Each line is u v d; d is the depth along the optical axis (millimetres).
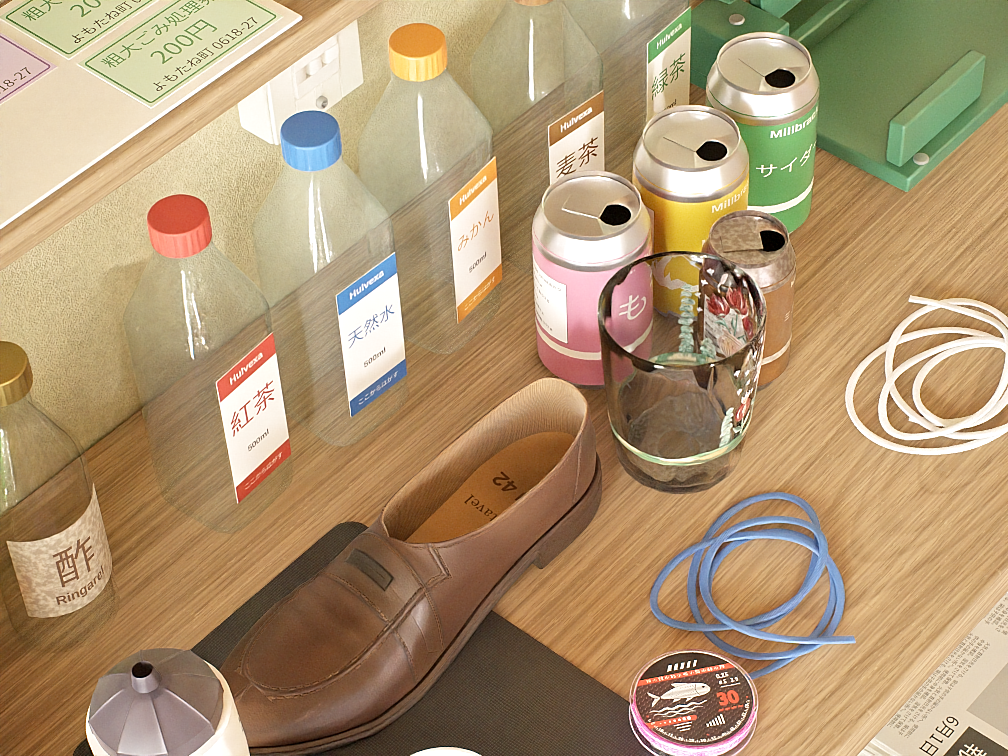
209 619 1291
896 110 1536
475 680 1254
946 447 1351
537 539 1287
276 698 1210
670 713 1218
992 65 1563
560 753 1221
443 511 1302
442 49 1289
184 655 1014
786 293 1335
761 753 1218
